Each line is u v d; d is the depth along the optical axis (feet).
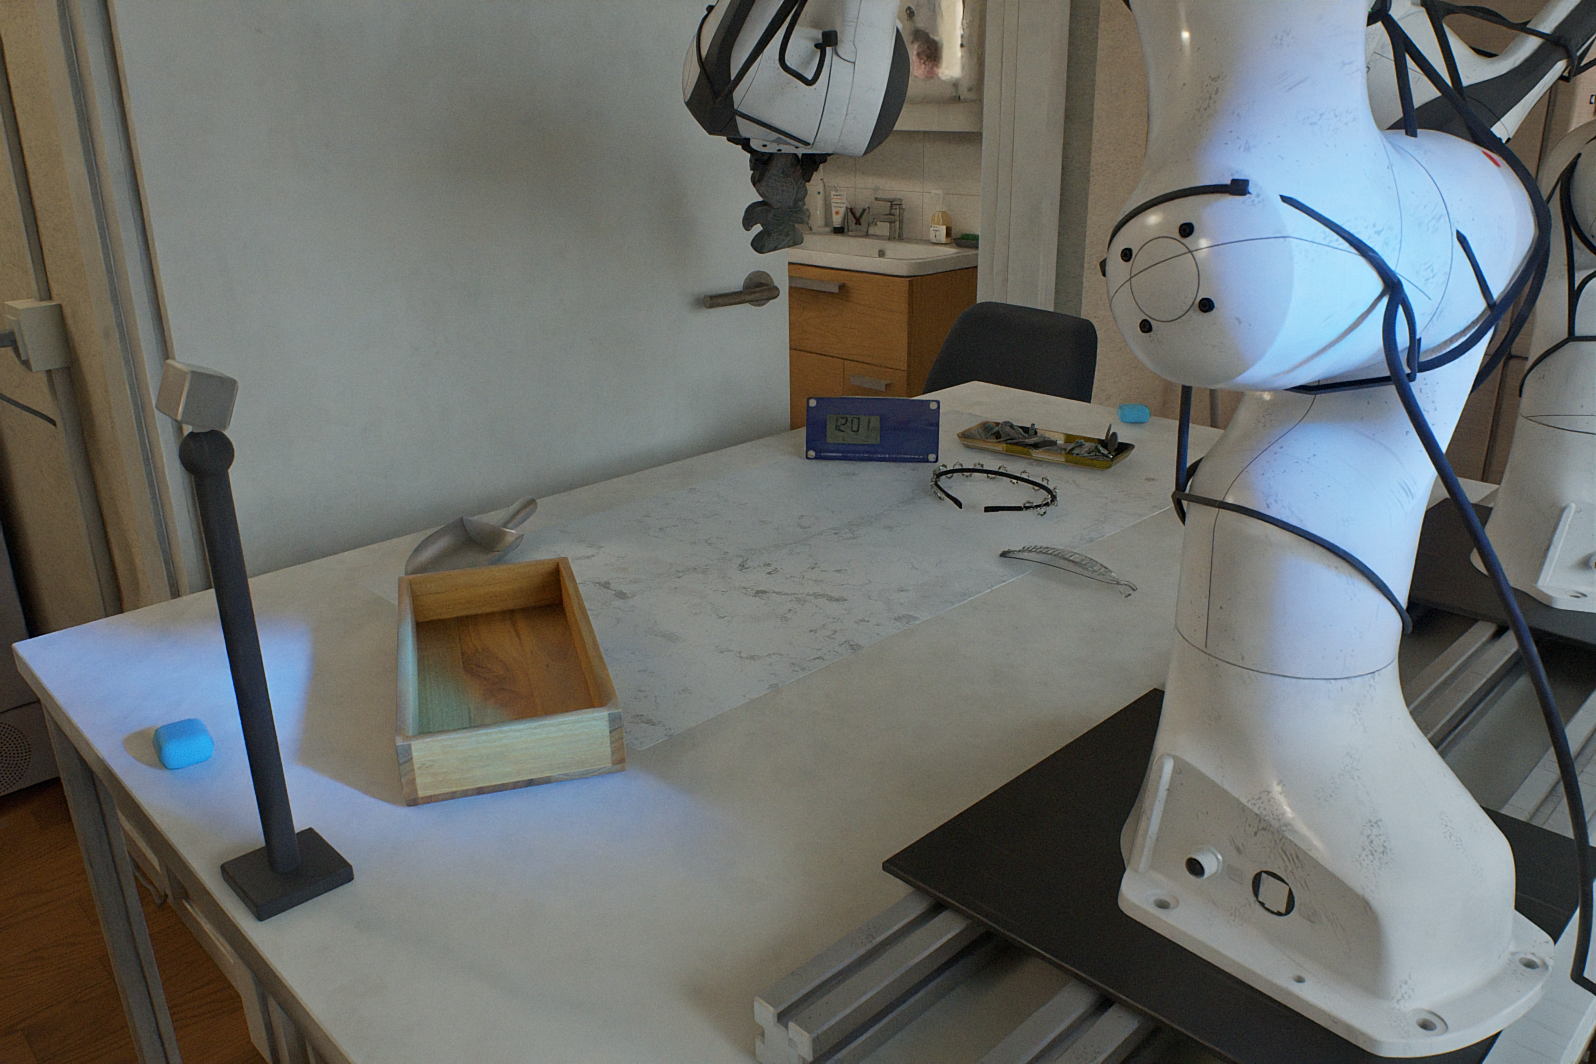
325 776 2.797
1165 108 1.740
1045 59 7.822
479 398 5.048
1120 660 3.317
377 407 4.797
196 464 2.072
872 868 2.447
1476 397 10.071
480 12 4.613
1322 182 1.548
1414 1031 1.747
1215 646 1.948
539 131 4.887
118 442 5.268
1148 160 1.731
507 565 3.566
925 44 11.767
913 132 12.769
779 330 5.883
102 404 5.307
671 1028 2.031
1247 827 1.925
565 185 5.018
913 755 2.861
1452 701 2.790
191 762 2.822
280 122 4.296
